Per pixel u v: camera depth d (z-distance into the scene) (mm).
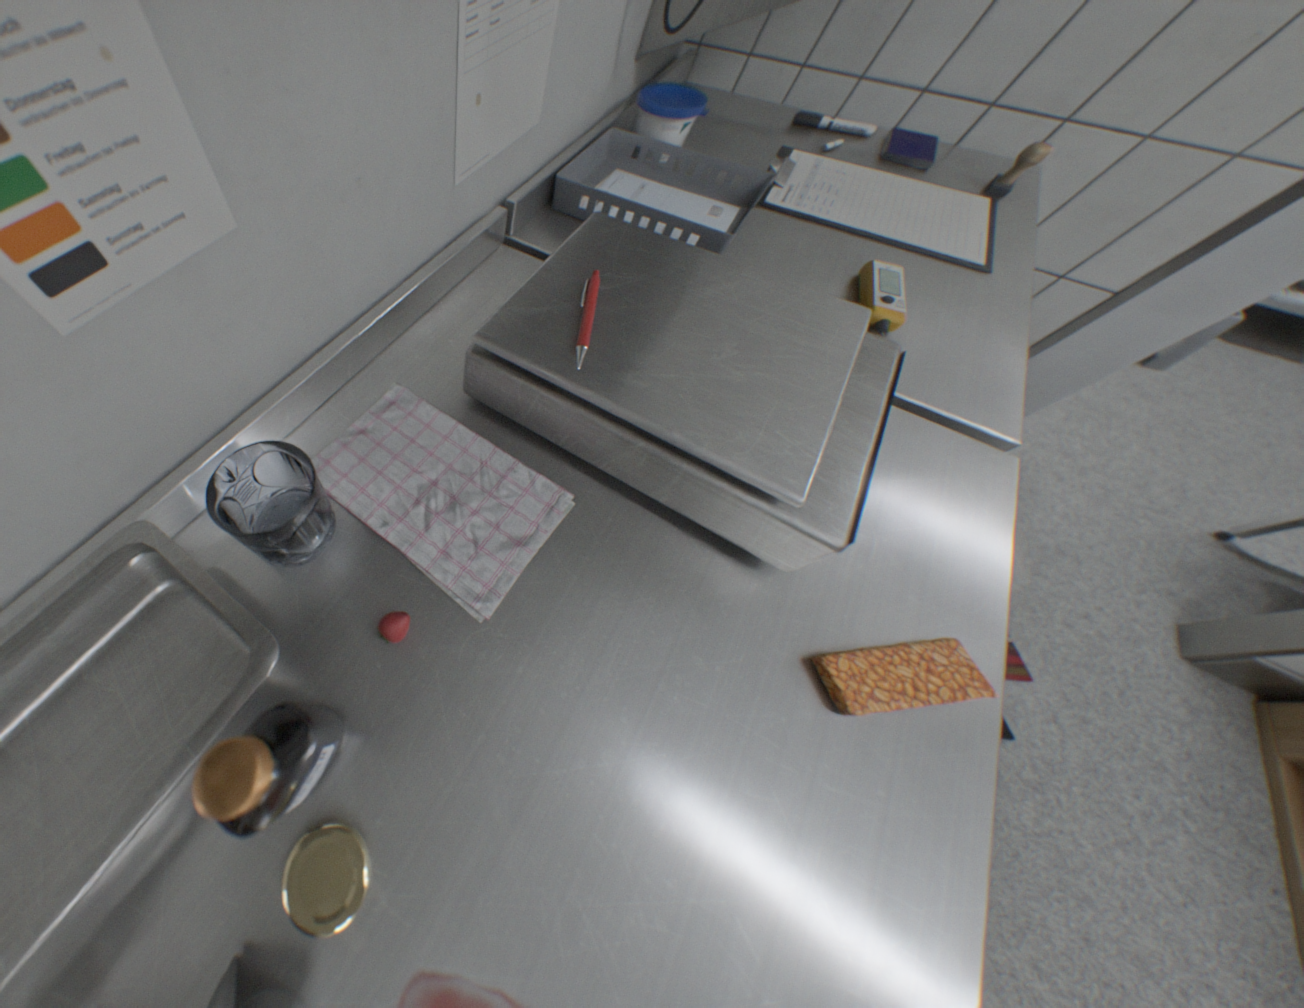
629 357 375
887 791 298
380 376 498
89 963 259
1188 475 1419
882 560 382
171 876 278
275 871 279
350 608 364
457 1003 249
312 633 354
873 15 741
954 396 476
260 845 286
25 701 321
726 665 339
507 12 439
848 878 275
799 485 309
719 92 894
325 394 471
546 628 355
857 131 785
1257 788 997
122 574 338
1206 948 866
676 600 365
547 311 406
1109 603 1212
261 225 344
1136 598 1218
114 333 298
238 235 333
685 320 399
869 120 824
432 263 525
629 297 416
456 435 447
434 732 318
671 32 633
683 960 257
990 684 319
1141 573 1254
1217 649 1089
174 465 401
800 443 328
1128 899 903
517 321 400
